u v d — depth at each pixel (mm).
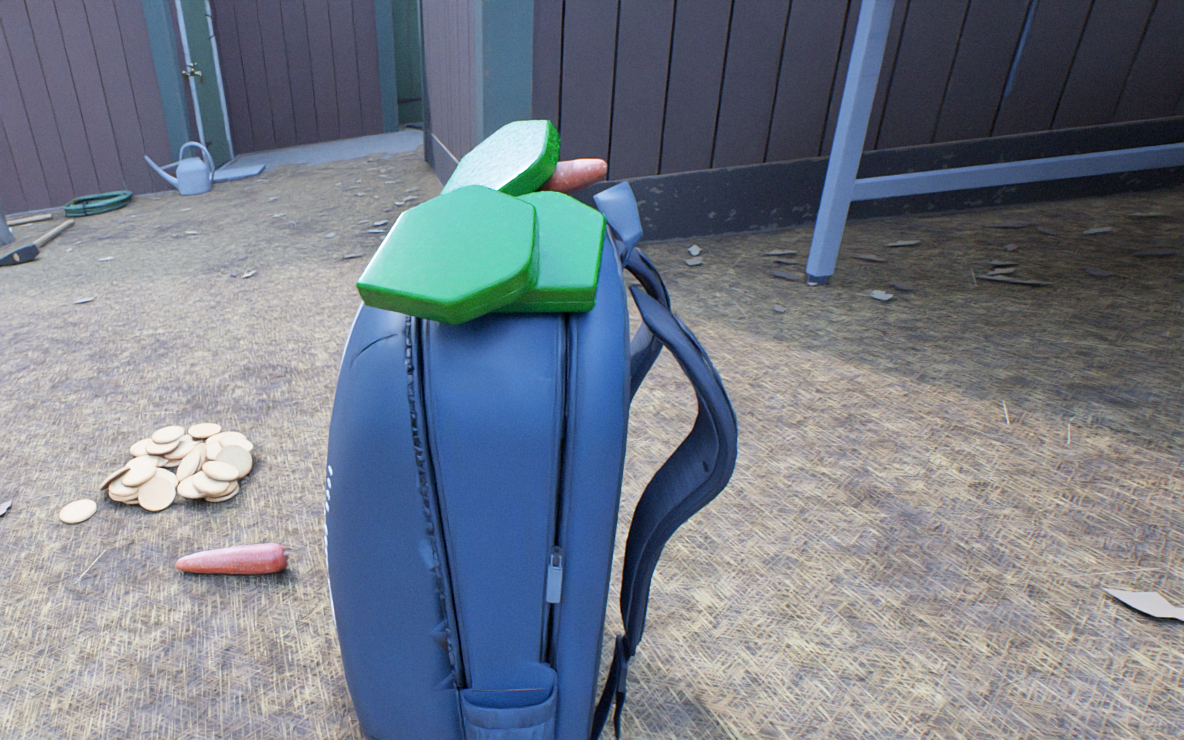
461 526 428
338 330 1661
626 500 910
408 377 408
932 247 1548
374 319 449
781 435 984
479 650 471
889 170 1717
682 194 1825
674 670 663
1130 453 825
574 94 1758
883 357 1136
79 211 4052
